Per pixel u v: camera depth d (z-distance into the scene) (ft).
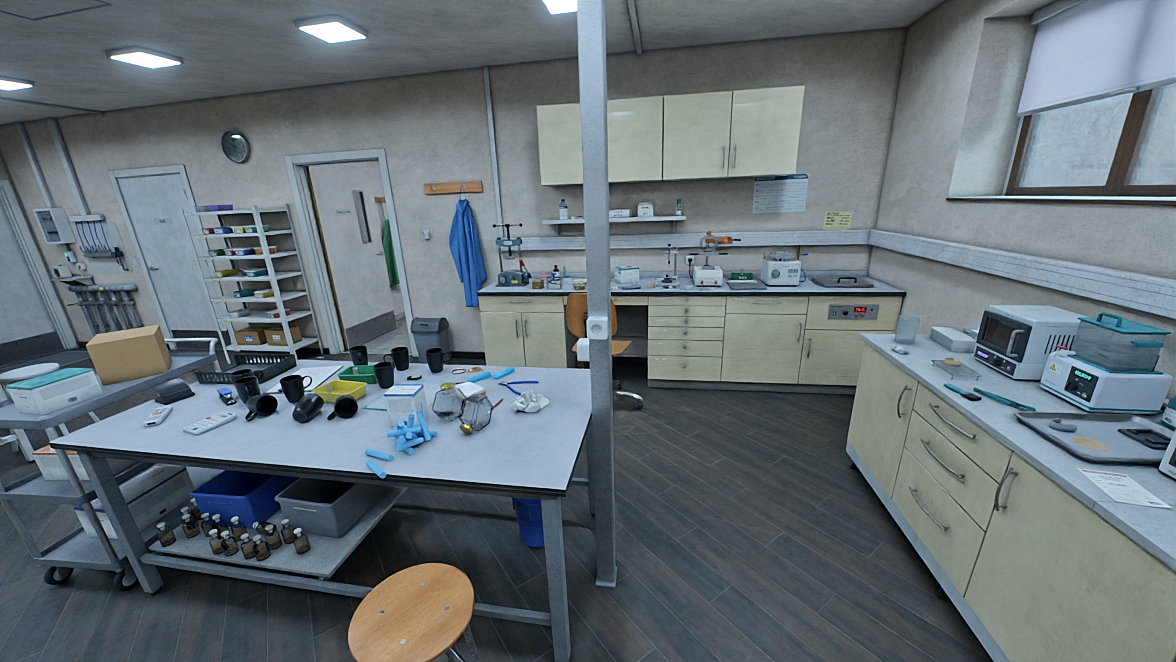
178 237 15.730
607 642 5.235
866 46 10.386
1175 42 5.287
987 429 4.621
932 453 5.487
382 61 11.198
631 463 8.777
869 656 4.928
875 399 7.242
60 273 16.593
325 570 5.500
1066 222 6.008
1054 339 5.333
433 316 14.892
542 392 6.007
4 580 6.389
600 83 4.052
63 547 6.356
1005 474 4.316
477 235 13.540
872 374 7.366
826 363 10.977
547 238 13.116
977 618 4.795
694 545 6.647
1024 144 7.877
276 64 10.988
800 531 6.825
